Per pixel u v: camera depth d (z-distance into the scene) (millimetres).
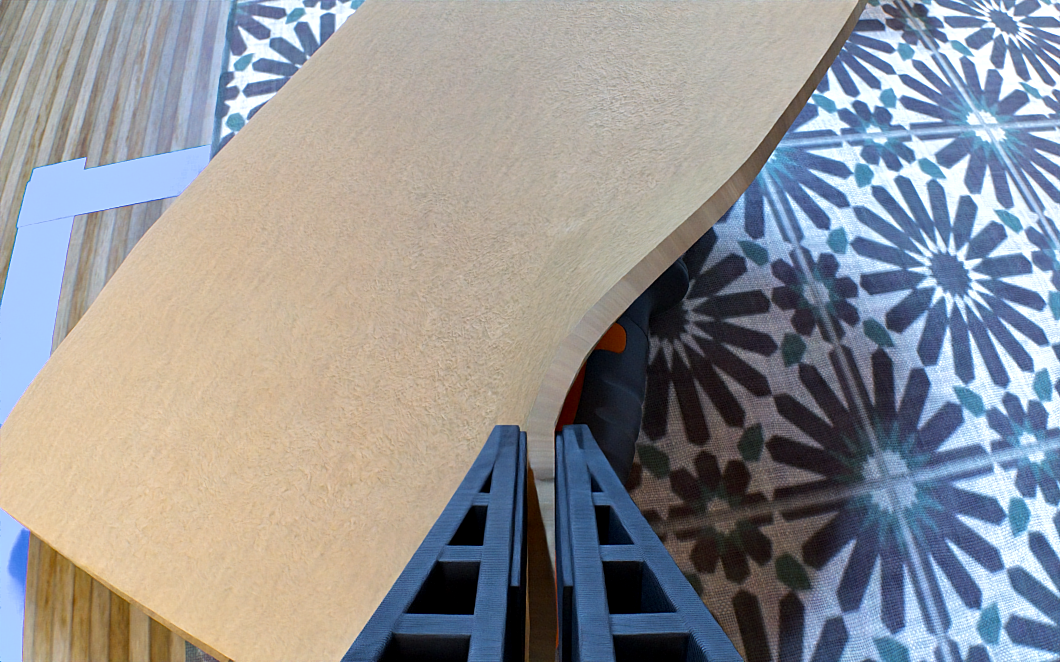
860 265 257
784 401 232
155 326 198
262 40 324
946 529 210
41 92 316
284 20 330
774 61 185
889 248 261
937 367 237
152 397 188
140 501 176
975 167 281
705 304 250
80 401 190
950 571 203
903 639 194
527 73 215
